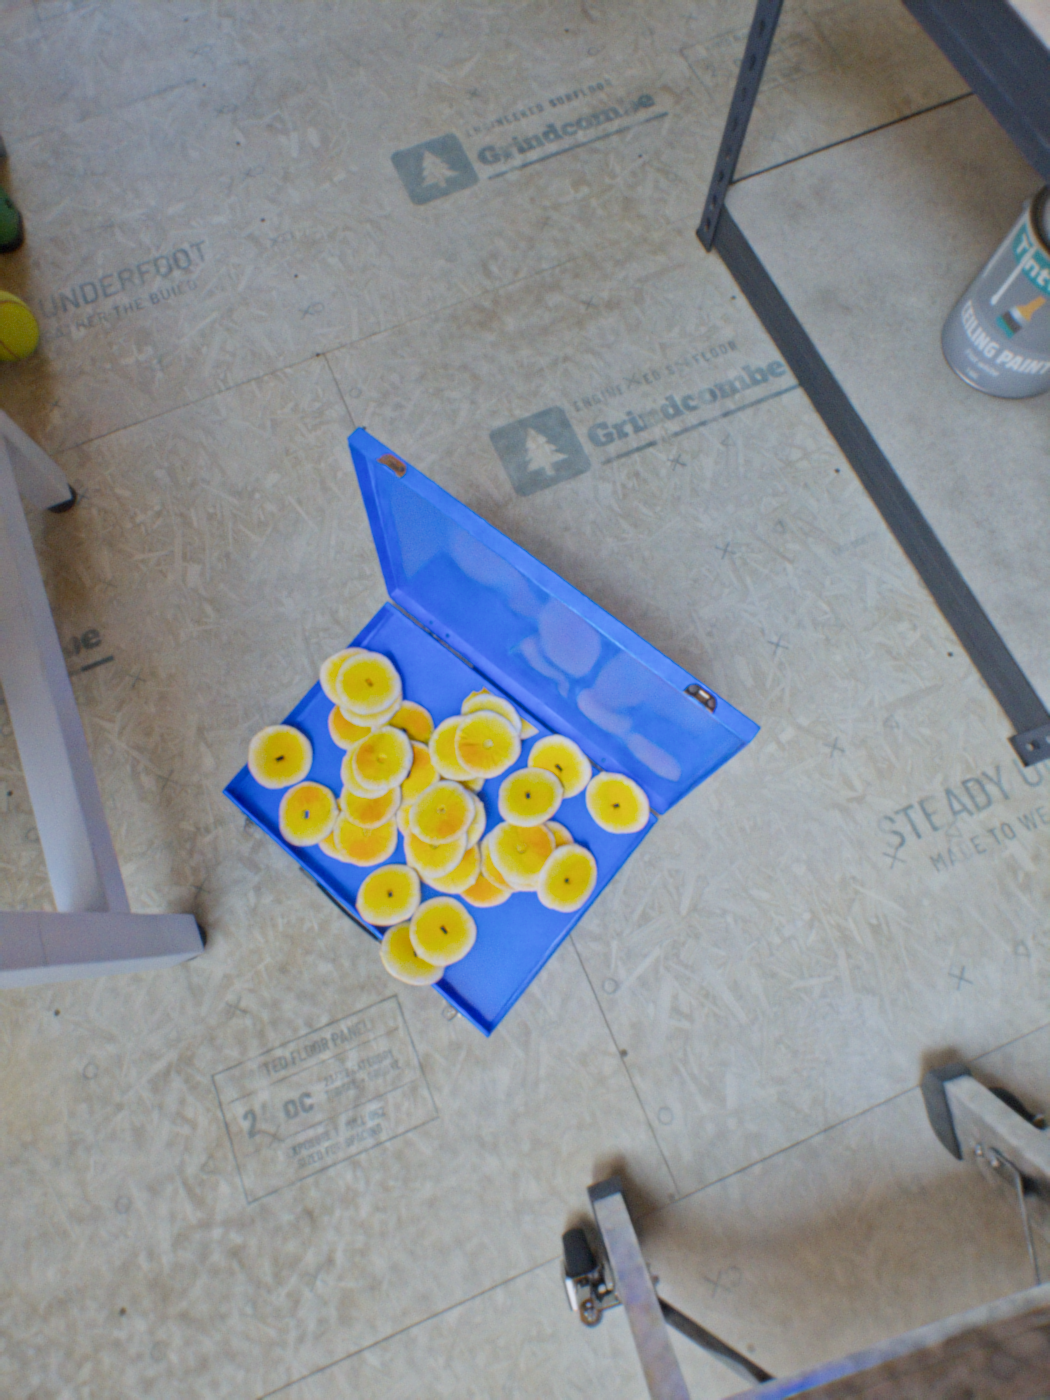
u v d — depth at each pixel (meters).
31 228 1.266
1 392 1.183
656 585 1.056
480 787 0.960
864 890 0.939
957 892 0.934
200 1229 0.871
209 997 0.935
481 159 1.267
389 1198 0.871
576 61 1.316
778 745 0.990
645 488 1.096
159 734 1.028
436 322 1.185
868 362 1.043
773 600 1.043
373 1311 0.843
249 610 1.070
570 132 1.274
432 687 1.008
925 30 0.722
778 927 0.932
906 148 1.138
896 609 1.033
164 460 1.139
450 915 0.931
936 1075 0.823
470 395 1.148
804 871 0.948
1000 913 0.926
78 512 1.122
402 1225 0.863
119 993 0.942
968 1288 0.826
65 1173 0.892
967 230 1.095
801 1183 0.859
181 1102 0.907
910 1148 0.864
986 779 0.968
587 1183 0.866
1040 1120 0.794
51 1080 0.919
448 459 1.121
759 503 1.082
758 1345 0.820
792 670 1.016
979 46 0.681
